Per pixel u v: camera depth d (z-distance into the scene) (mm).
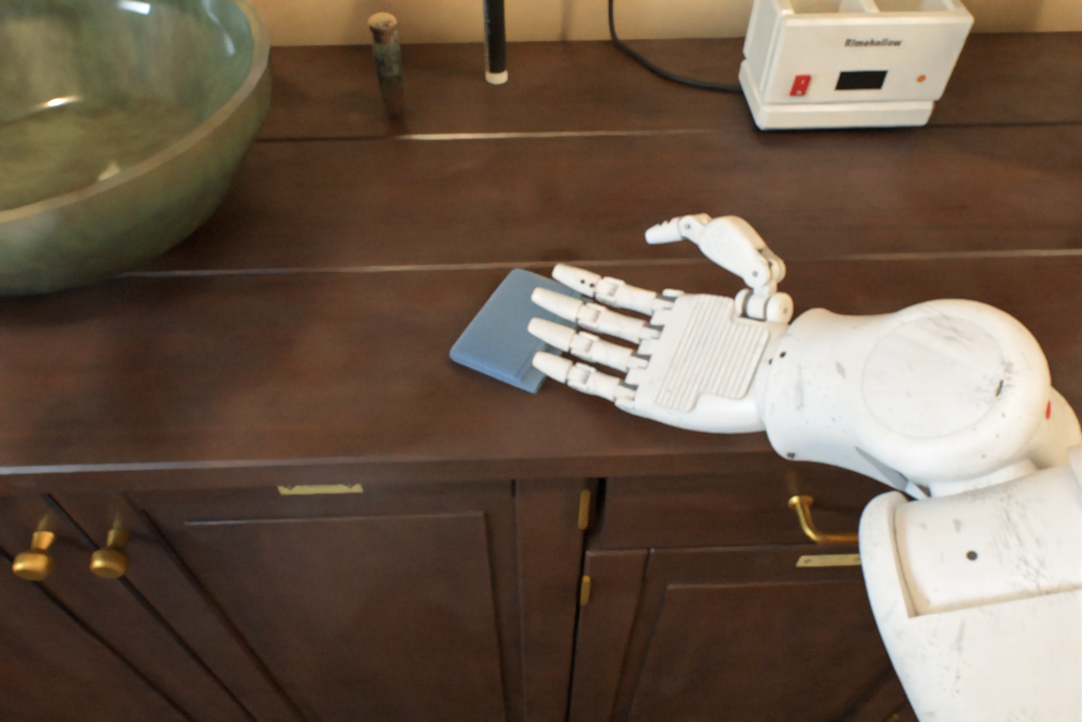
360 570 686
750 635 834
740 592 749
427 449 522
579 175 715
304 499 589
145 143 712
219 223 672
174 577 680
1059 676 256
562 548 663
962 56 850
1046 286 620
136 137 715
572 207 685
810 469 544
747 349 420
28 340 585
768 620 804
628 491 596
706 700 999
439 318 599
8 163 688
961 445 302
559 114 779
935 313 329
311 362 571
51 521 601
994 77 822
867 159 730
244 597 720
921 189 700
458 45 867
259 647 824
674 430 531
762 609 782
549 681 918
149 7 705
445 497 593
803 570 712
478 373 564
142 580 682
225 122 534
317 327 593
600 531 658
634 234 662
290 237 660
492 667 881
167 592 702
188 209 557
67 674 853
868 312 602
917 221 672
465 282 624
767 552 682
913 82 711
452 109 785
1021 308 605
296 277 629
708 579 734
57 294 617
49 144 706
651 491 597
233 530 625
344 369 566
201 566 679
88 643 790
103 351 578
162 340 585
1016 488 303
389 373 564
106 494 574
